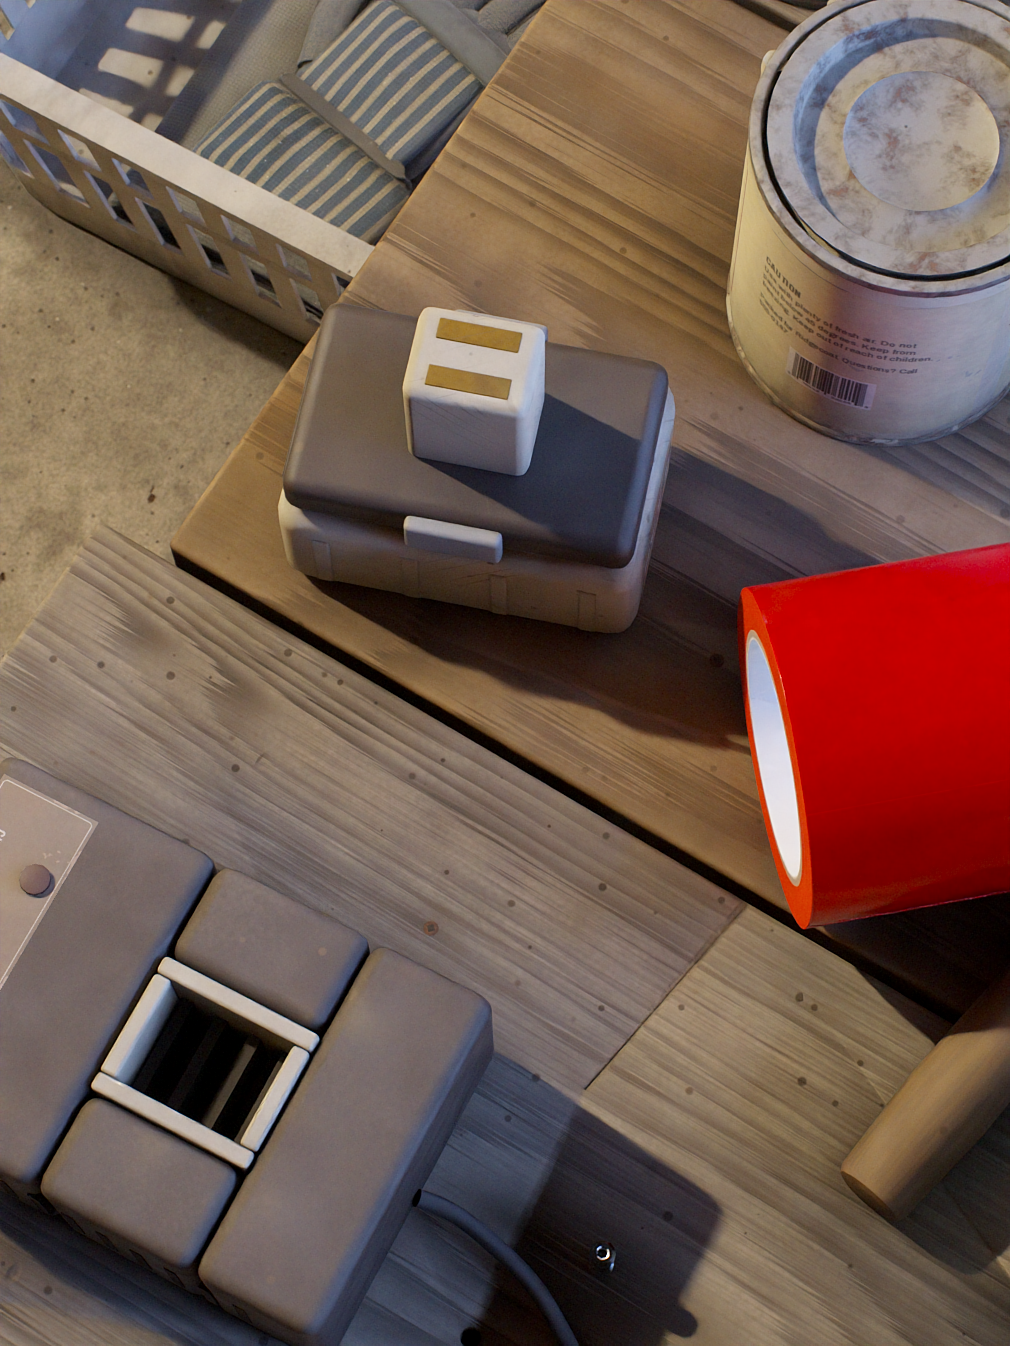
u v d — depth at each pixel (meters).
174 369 1.898
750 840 1.061
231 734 1.072
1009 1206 1.023
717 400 1.111
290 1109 0.960
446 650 1.082
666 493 1.100
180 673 1.079
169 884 0.981
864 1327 1.010
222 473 1.102
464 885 1.056
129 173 1.899
